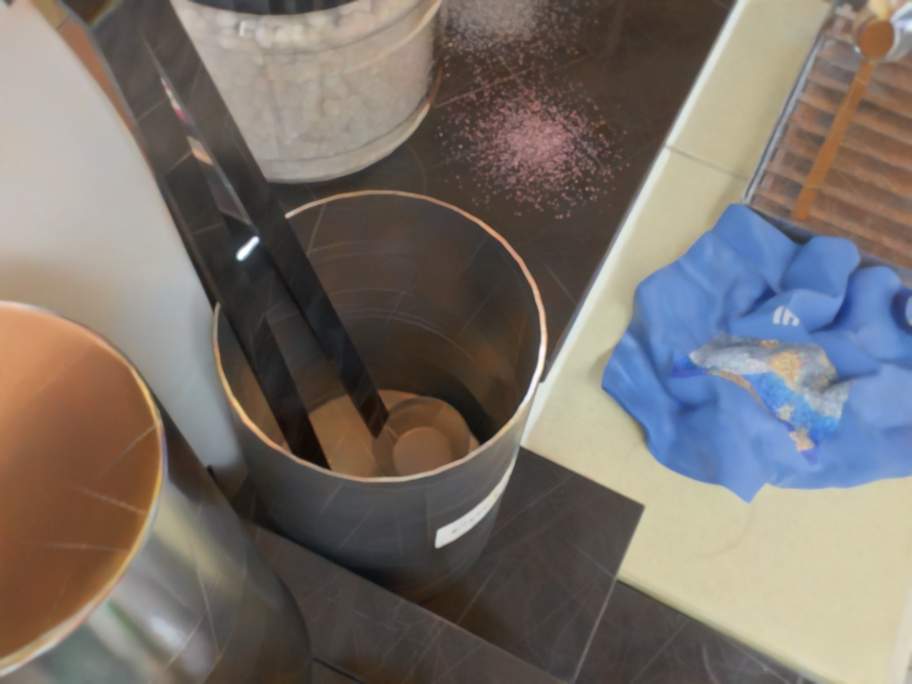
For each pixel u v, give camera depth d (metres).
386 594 0.398
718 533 0.647
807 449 0.653
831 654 0.617
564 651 0.477
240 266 0.346
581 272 0.481
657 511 0.651
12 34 0.297
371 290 0.442
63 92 0.306
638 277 0.733
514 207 0.496
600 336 0.708
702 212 0.764
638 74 0.541
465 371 0.480
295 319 0.435
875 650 0.621
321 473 0.330
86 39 0.525
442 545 0.411
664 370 0.670
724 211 0.738
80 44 0.523
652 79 0.540
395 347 0.490
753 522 0.652
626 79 0.539
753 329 0.685
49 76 0.302
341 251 0.411
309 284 0.394
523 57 0.541
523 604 0.486
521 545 0.499
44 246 0.316
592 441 0.671
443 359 0.485
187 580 0.220
